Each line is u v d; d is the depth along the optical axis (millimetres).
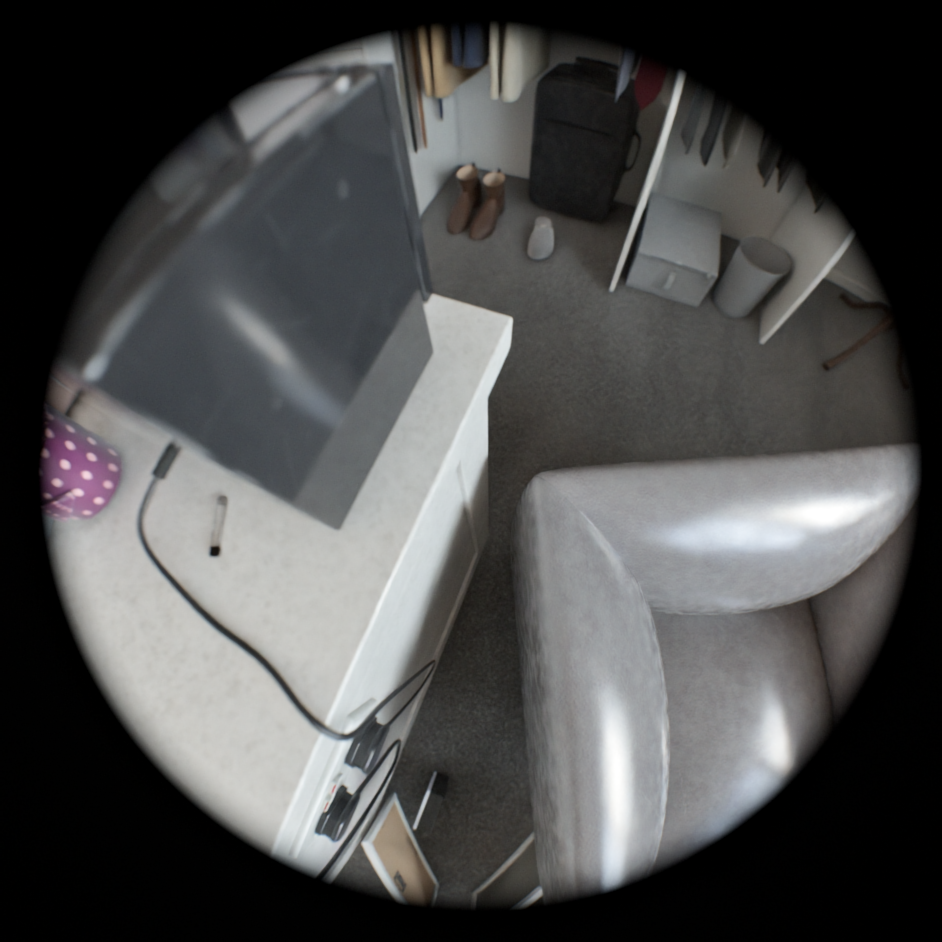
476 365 267
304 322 134
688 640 593
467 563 853
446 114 1494
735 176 1346
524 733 957
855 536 446
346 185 126
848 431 1237
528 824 875
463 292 1479
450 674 1014
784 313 1224
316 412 161
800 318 1419
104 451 227
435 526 391
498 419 1280
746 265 1212
